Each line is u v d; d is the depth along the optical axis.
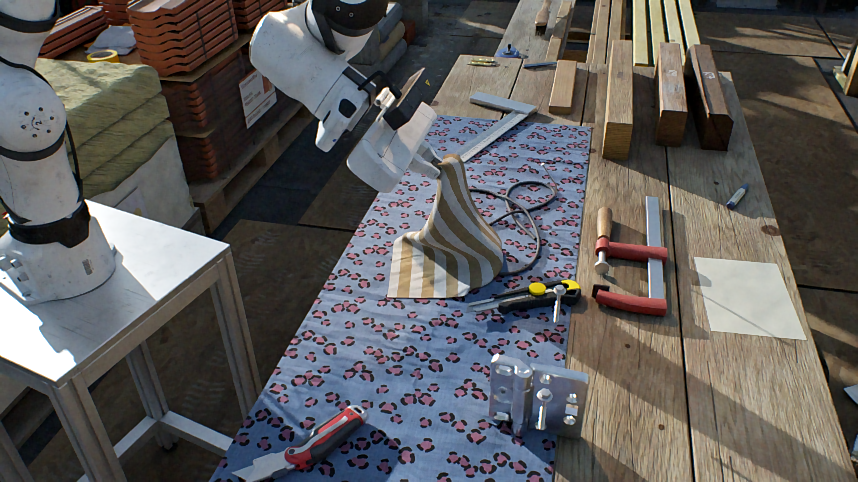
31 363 1.044
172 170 2.413
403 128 0.993
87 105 2.015
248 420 0.847
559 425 0.807
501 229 1.185
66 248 1.142
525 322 0.986
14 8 0.958
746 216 1.206
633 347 0.941
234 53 2.778
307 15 0.956
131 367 1.666
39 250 1.127
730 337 0.954
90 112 2.016
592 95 1.657
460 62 1.857
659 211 1.224
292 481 0.773
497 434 0.822
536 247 1.139
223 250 1.283
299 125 3.486
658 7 2.554
